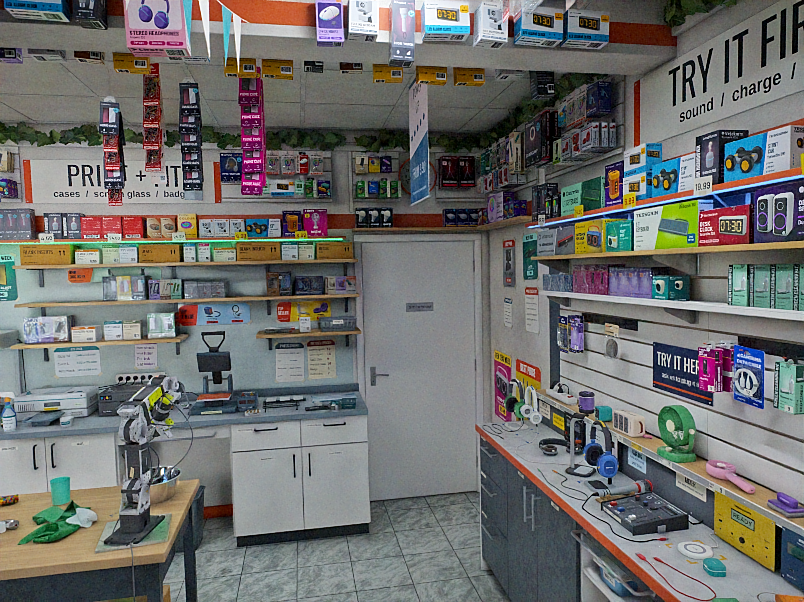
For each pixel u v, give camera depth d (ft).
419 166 9.128
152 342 12.354
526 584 8.852
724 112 6.496
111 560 6.235
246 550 12.136
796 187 4.951
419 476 14.708
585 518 6.803
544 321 11.522
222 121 12.809
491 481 10.355
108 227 12.533
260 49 6.742
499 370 14.223
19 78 9.740
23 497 8.016
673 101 7.360
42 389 12.646
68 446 11.333
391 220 13.724
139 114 12.100
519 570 9.127
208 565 11.550
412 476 14.673
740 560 5.769
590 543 7.165
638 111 8.114
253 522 12.093
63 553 6.371
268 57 7.000
